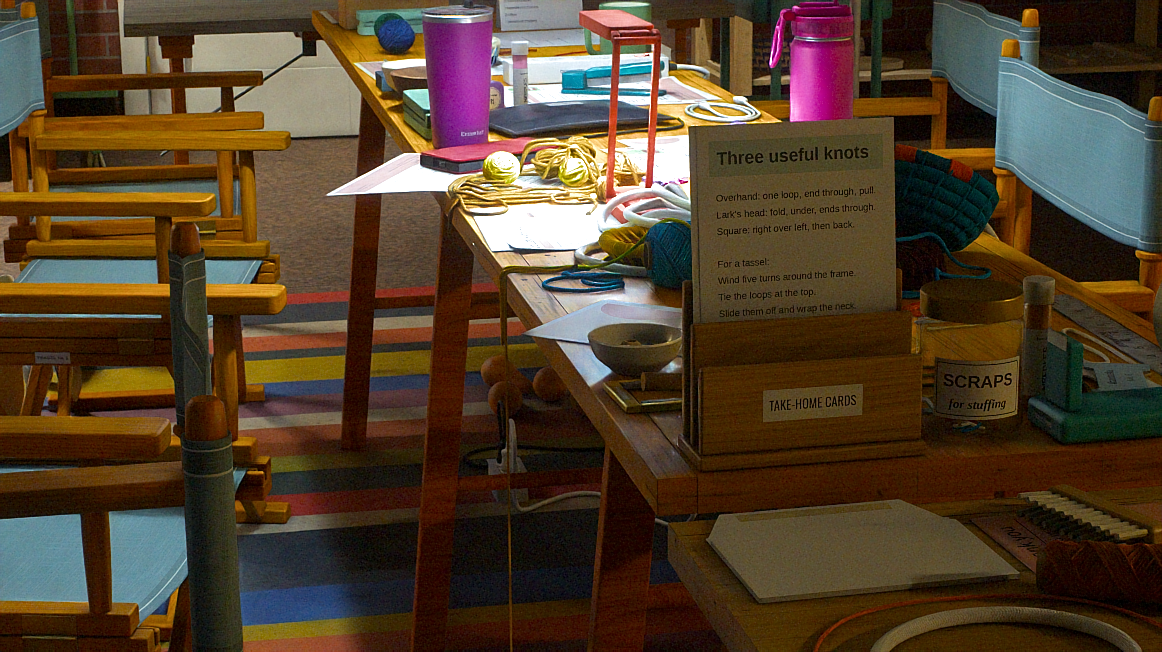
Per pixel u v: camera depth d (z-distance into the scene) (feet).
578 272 6.887
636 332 5.854
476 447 13.546
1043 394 5.355
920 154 6.786
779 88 15.463
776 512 4.843
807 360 5.018
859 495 5.001
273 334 16.282
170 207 10.022
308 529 12.129
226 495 4.375
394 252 18.968
